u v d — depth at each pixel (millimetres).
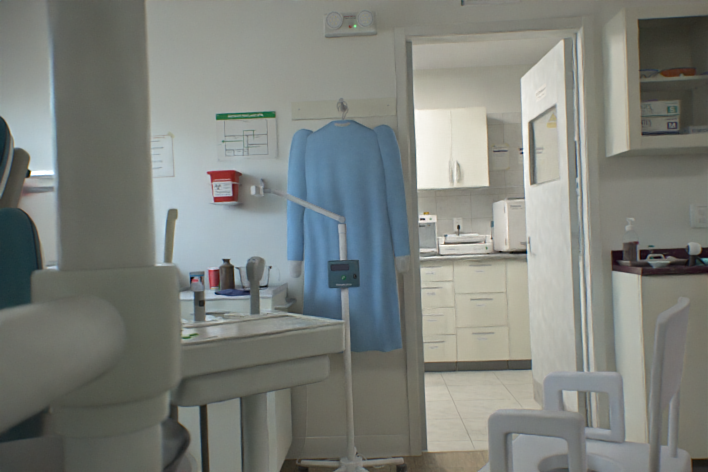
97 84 394
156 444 418
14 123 3219
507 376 4765
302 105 3151
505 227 4959
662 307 2770
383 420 3156
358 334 2970
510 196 5512
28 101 3216
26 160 1133
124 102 403
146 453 408
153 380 396
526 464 1617
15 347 268
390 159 2975
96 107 394
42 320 303
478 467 2959
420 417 3213
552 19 3111
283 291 3011
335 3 3160
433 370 5005
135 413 397
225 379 841
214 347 816
